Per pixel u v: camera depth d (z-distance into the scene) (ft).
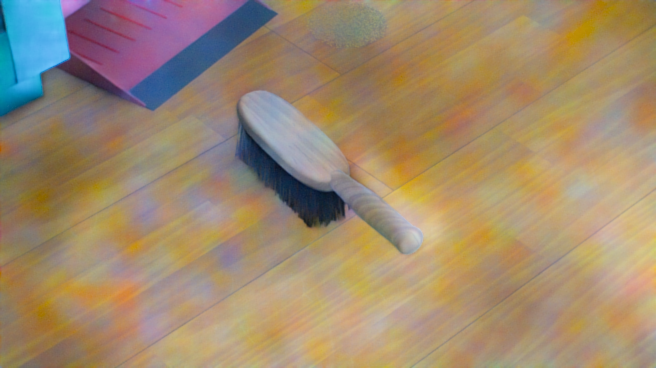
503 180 5.084
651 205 4.976
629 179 5.082
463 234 4.874
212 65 5.624
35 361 4.455
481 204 4.989
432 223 4.917
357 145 5.240
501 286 4.683
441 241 4.848
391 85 5.514
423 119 5.352
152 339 4.520
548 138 5.260
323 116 5.372
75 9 5.901
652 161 5.155
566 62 5.616
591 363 4.426
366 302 4.634
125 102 5.449
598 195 5.018
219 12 5.878
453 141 5.252
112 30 5.786
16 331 4.552
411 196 5.024
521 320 4.567
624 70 5.572
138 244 4.852
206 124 5.343
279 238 4.868
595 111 5.379
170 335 4.533
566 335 4.516
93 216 4.961
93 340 4.520
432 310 4.604
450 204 4.990
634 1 5.934
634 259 4.773
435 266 4.757
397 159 5.178
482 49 5.687
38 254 4.820
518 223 4.913
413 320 4.572
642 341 4.493
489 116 5.362
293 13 5.892
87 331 4.549
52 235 4.890
